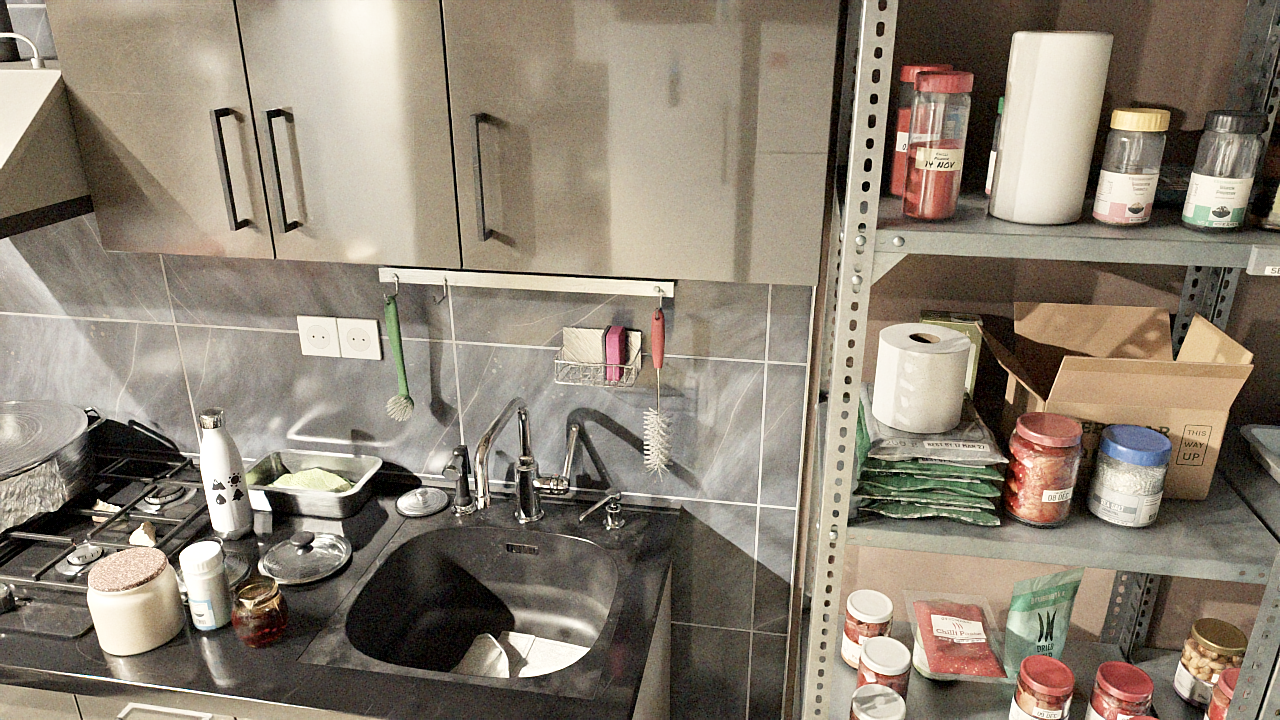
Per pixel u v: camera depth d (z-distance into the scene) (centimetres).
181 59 126.7
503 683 132.1
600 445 176.0
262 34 123.2
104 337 187.3
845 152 146.2
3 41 147.6
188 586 139.8
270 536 168.2
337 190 129.9
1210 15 132.0
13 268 184.9
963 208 116.7
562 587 172.4
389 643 162.9
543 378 172.7
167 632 140.1
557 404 174.3
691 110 116.9
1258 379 150.2
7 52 148.7
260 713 129.9
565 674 133.9
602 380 160.8
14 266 184.7
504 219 127.0
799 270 122.3
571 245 126.7
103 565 139.0
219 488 161.7
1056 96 102.3
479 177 121.8
